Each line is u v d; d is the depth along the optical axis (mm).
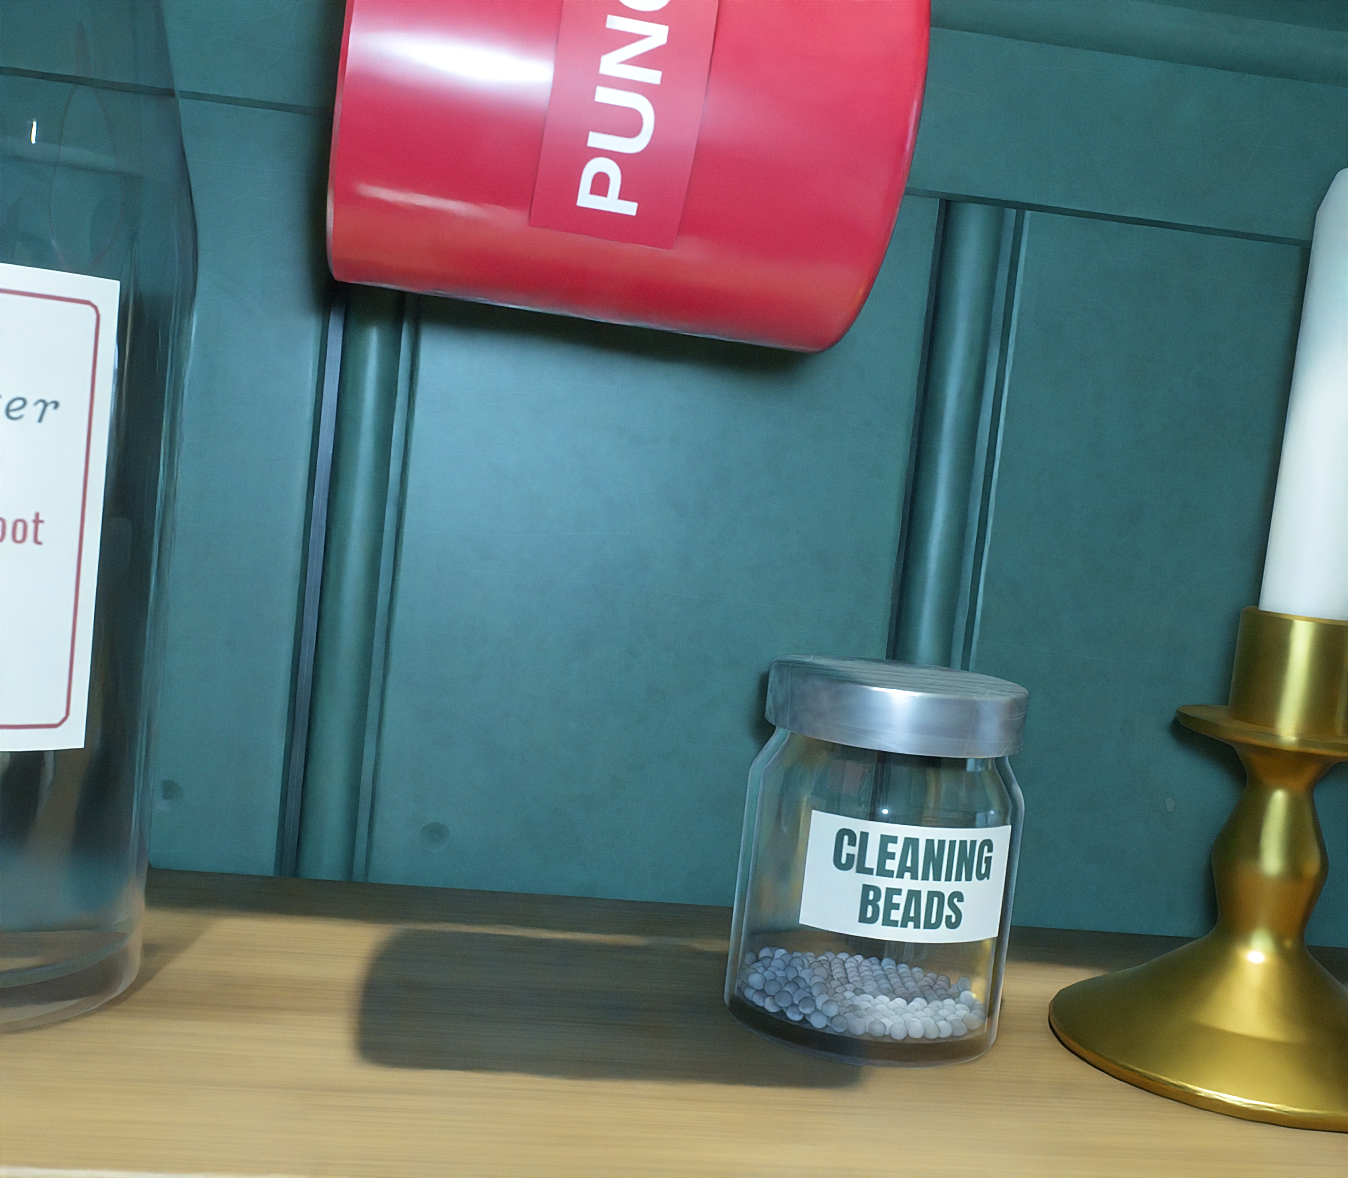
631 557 490
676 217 277
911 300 493
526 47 264
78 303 328
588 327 482
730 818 501
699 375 487
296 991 385
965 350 497
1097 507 508
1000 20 468
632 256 284
